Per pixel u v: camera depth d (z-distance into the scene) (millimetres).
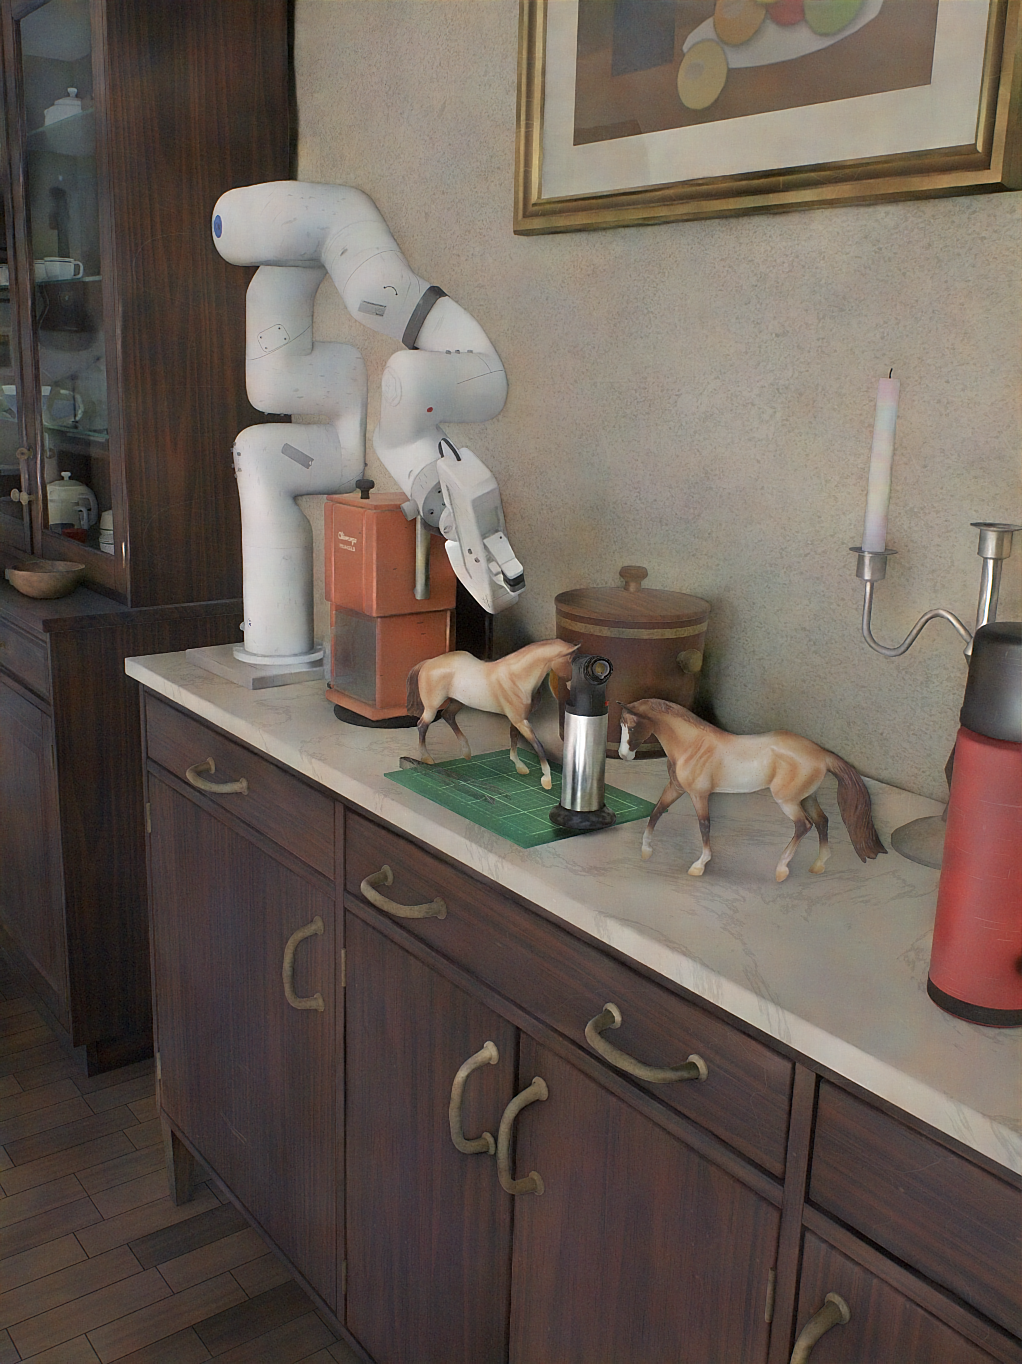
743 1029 911
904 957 941
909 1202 810
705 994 917
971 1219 774
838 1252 865
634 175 1537
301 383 1618
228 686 1647
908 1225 813
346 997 1400
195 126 2069
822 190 1301
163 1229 1912
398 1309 1391
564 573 1754
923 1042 822
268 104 2136
